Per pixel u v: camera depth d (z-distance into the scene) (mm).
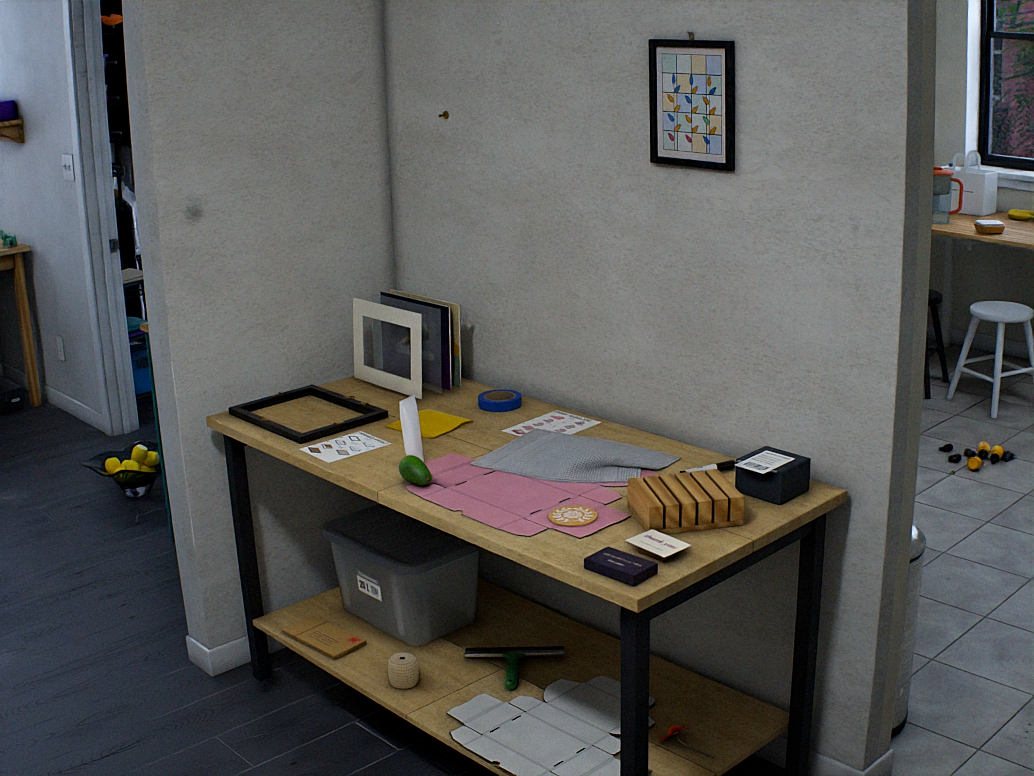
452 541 3273
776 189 2645
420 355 3270
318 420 3192
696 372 2924
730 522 2489
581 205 3072
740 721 2839
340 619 3382
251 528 3328
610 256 3041
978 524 4314
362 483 2771
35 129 5453
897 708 3054
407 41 3410
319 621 3344
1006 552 4082
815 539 2657
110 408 5439
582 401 3224
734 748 2733
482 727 2838
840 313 2597
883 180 2449
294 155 3353
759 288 2737
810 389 2697
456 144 3356
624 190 2960
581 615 3412
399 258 3647
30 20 5280
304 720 3249
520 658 3127
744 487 2643
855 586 2718
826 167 2540
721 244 2787
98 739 3137
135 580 4070
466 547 3230
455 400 3321
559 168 3098
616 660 3137
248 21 3166
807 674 2755
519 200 3227
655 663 3116
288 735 3177
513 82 3147
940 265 6515
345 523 3399
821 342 2649
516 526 2520
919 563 2965
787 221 2643
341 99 3423
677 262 2892
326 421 3183
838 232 2556
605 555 2334
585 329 3158
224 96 3165
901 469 2622
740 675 3029
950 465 4871
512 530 2502
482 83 3230
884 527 2630
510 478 2771
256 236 3320
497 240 3322
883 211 2466
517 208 3239
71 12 4941
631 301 3024
